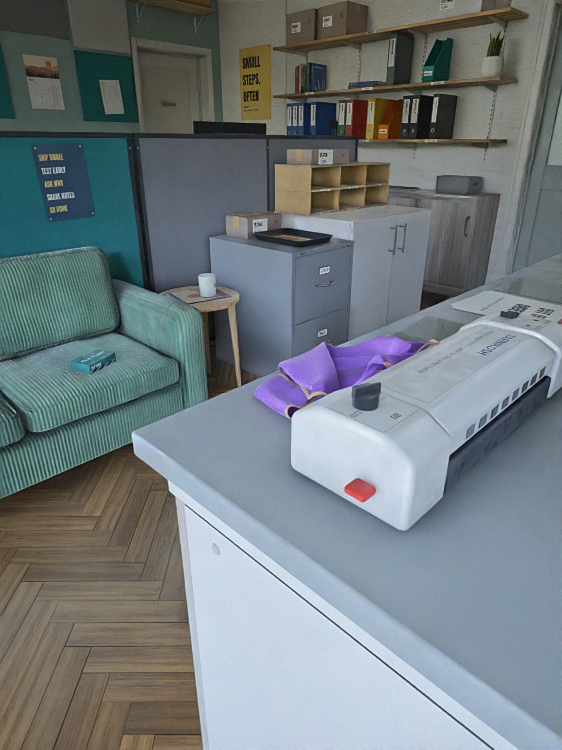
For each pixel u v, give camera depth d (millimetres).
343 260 2582
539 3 3462
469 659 294
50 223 2106
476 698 286
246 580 462
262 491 434
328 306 2606
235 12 5358
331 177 2917
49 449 1656
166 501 1793
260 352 2673
